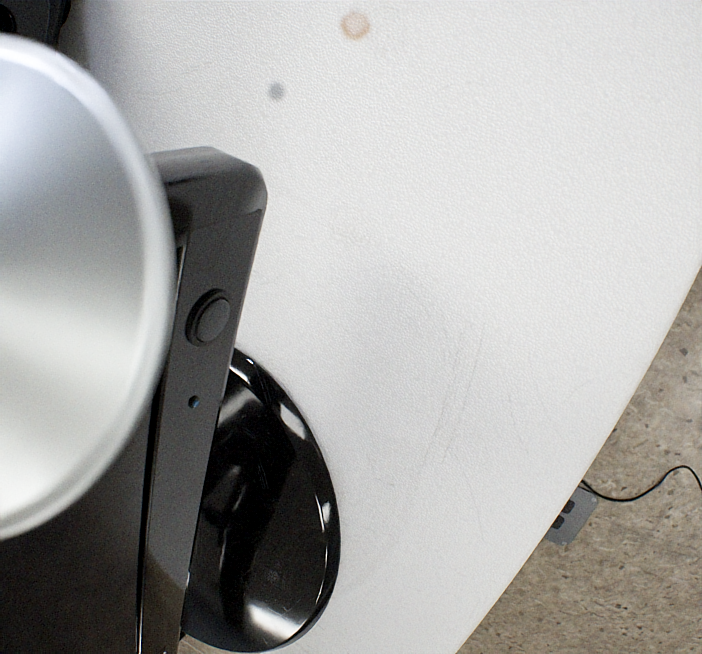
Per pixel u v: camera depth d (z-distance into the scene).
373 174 0.235
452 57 0.206
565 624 1.012
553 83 0.194
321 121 0.237
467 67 0.205
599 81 0.186
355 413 0.277
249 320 0.287
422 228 0.234
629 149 0.190
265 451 0.293
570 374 0.226
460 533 0.274
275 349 0.285
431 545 0.284
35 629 0.149
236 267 0.161
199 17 0.244
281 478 0.295
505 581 0.274
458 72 0.207
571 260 0.212
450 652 0.307
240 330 0.291
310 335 0.274
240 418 0.293
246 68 0.243
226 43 0.243
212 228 0.143
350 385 0.273
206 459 0.201
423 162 0.225
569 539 0.947
